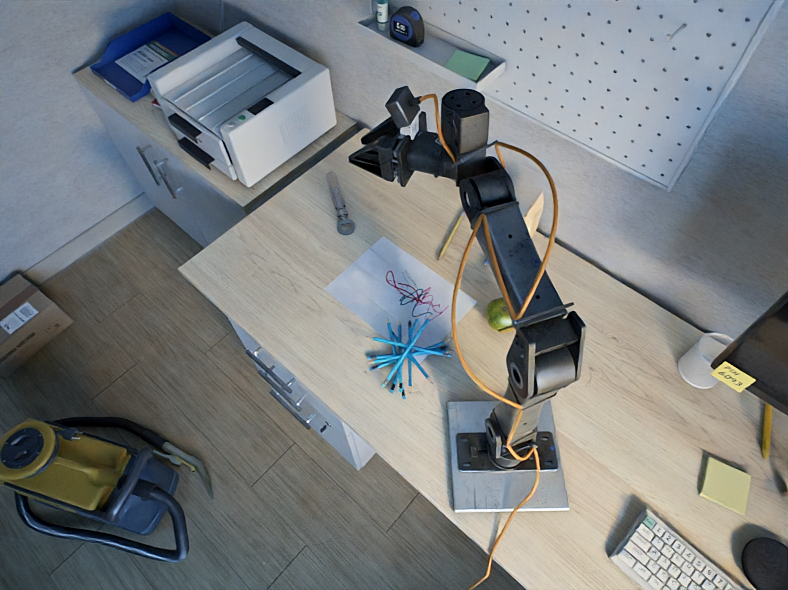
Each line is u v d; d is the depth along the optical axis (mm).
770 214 938
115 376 1956
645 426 1076
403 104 760
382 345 1189
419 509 1684
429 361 1165
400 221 1381
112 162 2137
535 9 961
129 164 2123
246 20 1700
